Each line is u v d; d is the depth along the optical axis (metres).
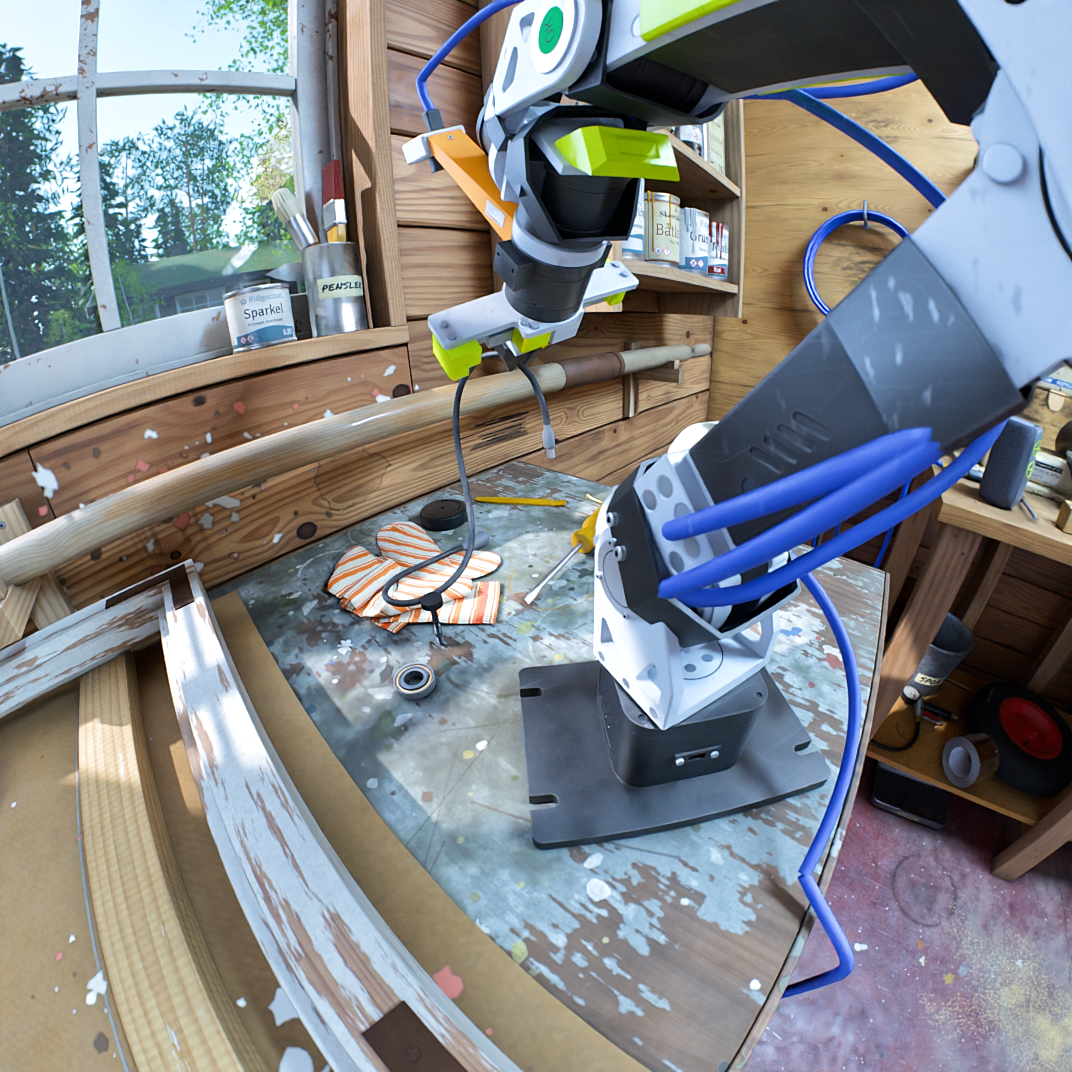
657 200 0.521
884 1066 0.318
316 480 0.485
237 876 0.127
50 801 0.165
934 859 0.662
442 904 0.162
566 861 0.184
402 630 0.353
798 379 0.093
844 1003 0.461
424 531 0.508
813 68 0.081
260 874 0.120
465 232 0.523
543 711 0.262
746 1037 0.099
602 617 0.207
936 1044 0.307
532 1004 0.121
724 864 0.172
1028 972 0.324
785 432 0.102
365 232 0.453
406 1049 0.073
